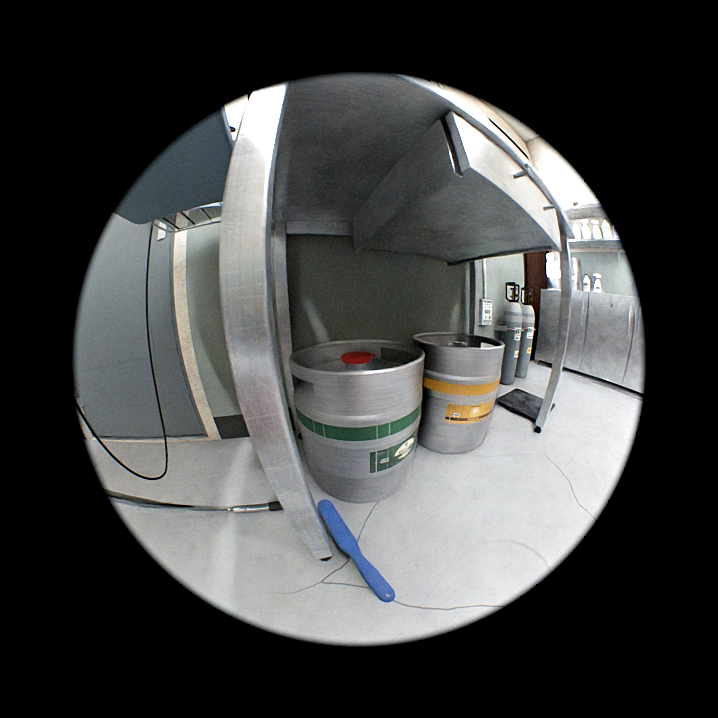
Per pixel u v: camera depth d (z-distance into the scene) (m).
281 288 0.550
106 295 0.326
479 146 0.131
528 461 0.447
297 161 0.238
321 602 0.166
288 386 0.637
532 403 0.758
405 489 0.463
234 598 0.129
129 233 0.310
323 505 0.368
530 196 0.189
